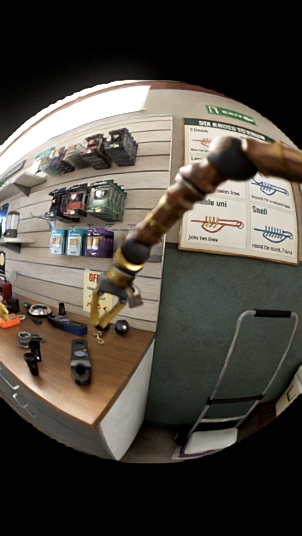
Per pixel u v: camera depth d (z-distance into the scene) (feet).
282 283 2.178
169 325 2.673
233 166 0.679
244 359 2.396
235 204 2.264
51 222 2.975
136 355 1.907
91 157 2.176
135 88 2.490
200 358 2.585
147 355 2.333
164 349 2.722
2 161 4.475
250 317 2.351
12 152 4.149
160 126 2.334
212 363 2.540
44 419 1.170
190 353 2.621
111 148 1.949
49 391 0.990
